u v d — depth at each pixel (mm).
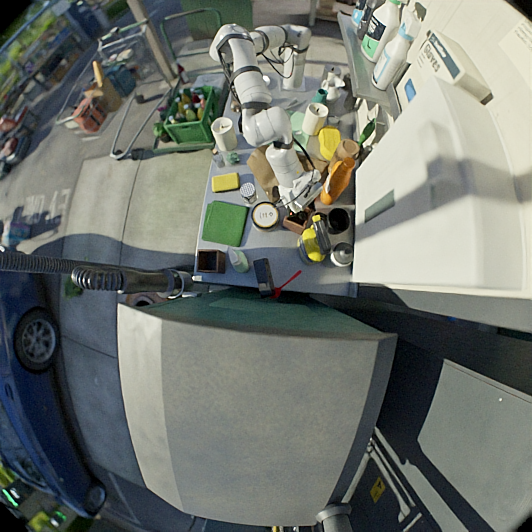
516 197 137
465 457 219
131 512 1433
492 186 136
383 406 661
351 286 745
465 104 142
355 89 363
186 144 1450
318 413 289
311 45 1787
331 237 776
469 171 137
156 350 296
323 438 286
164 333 294
